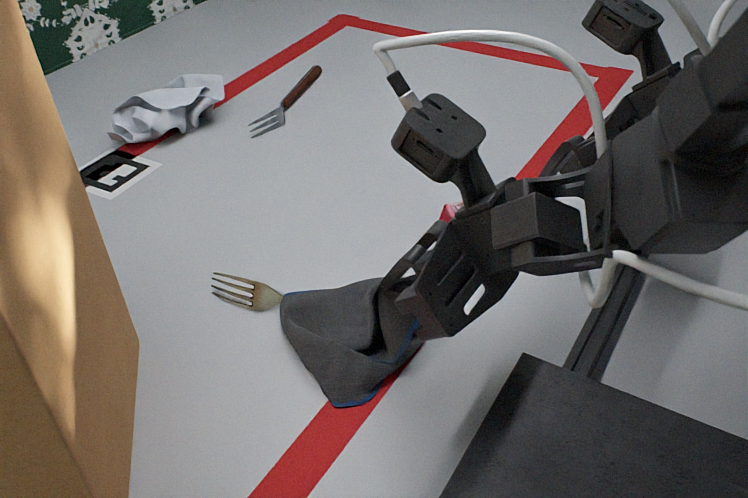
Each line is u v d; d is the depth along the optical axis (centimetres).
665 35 108.7
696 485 46.2
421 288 43.4
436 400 55.5
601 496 45.8
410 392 56.2
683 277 33.4
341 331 60.0
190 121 89.9
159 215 76.5
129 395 54.6
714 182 31.3
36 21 101.6
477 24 115.3
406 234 72.3
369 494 49.3
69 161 48.4
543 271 43.4
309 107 95.0
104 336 50.0
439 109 45.7
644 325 61.1
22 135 39.7
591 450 48.5
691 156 31.4
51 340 38.8
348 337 59.0
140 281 68.0
